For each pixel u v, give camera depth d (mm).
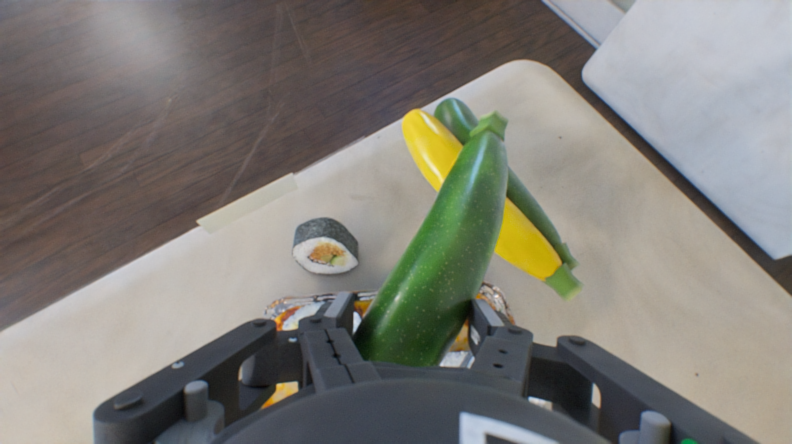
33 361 322
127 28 1479
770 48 958
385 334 144
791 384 330
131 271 355
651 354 337
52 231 1141
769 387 329
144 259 361
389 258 366
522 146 422
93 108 1324
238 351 101
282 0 1564
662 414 77
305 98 1365
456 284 157
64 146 1259
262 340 113
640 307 353
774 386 329
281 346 118
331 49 1463
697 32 1065
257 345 110
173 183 1215
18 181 1204
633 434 81
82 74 1382
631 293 359
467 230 171
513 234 270
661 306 354
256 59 1433
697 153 1193
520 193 299
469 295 161
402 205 389
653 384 89
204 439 75
